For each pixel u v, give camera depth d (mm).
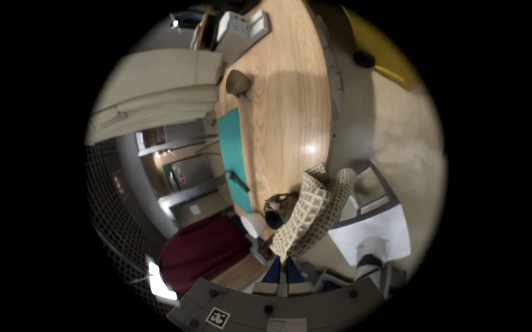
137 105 96
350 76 457
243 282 768
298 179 273
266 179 382
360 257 200
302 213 86
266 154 339
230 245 522
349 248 311
